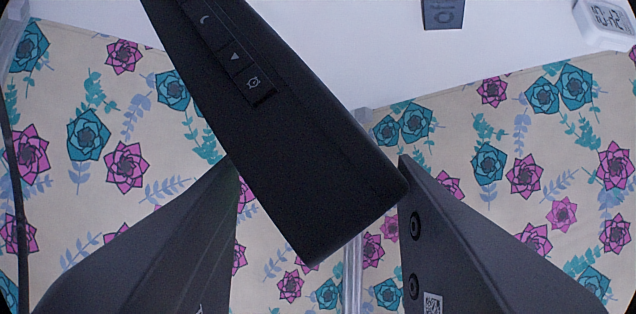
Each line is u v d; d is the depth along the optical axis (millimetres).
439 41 515
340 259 807
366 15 459
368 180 77
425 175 80
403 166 90
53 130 369
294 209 76
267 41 90
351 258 793
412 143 767
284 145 81
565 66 487
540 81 535
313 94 84
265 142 81
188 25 95
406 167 87
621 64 372
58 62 377
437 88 715
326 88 85
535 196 519
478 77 637
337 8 445
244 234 620
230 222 87
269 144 81
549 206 491
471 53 541
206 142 591
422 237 73
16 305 248
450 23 418
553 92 510
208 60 90
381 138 839
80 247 378
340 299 783
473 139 648
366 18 467
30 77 333
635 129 346
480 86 648
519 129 567
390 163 78
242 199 631
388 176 76
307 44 551
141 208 476
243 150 81
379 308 742
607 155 400
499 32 455
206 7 94
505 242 51
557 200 479
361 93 768
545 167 511
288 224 75
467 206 64
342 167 78
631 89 354
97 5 364
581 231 423
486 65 578
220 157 609
